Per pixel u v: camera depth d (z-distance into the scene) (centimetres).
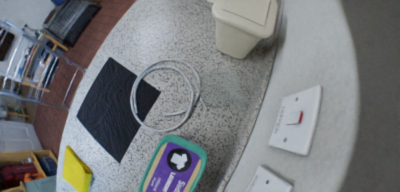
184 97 38.3
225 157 34.5
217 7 25.1
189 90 38.7
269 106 26.1
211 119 36.9
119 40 43.5
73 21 159.6
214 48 41.5
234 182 24.3
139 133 36.3
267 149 19.3
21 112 114.1
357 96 6.1
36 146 103.3
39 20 86.3
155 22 44.6
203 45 41.8
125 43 43.0
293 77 20.1
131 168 34.0
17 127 79.6
